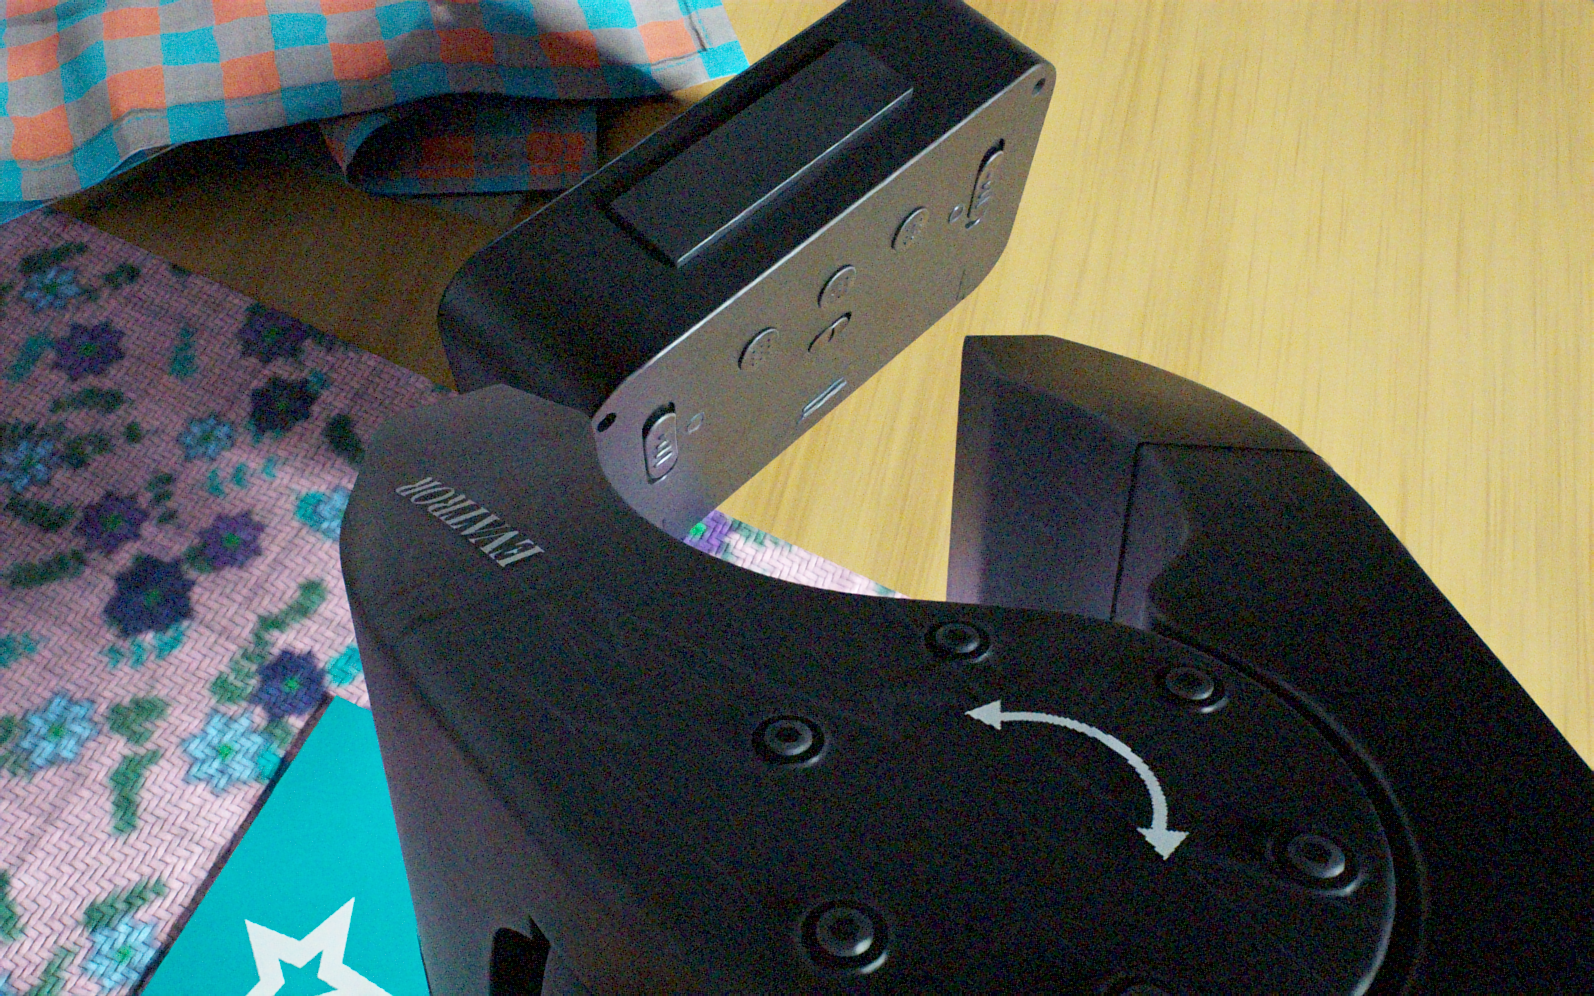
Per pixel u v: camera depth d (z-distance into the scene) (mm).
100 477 284
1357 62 359
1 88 323
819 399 288
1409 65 359
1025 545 150
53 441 288
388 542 111
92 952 239
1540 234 333
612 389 215
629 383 217
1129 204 333
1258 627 97
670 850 78
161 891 245
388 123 321
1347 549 106
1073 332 314
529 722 88
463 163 326
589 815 80
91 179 314
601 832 79
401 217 323
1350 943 71
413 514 116
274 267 314
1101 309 317
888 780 83
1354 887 75
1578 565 289
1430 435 304
